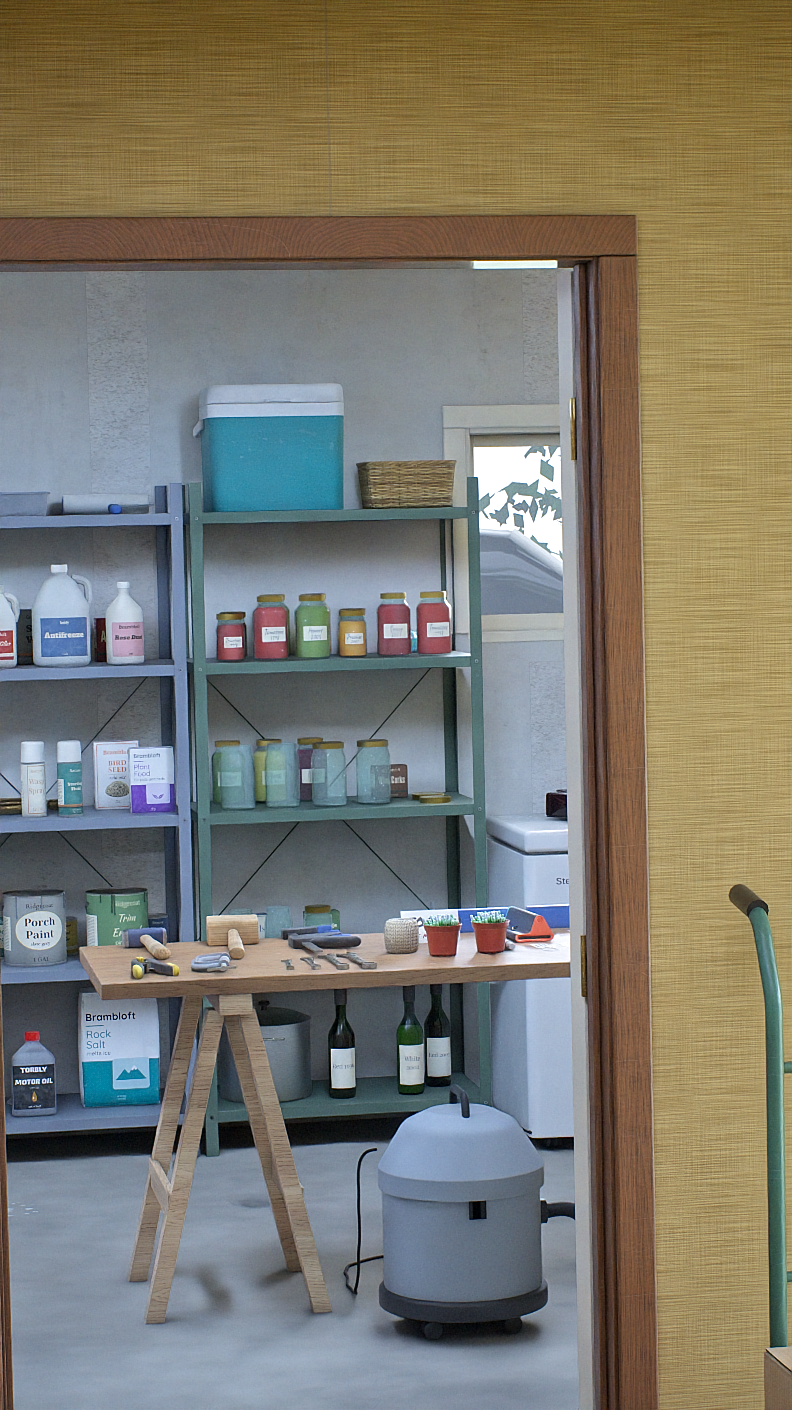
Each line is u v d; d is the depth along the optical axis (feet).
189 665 27.320
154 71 13.783
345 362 28.325
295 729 28.423
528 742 28.816
